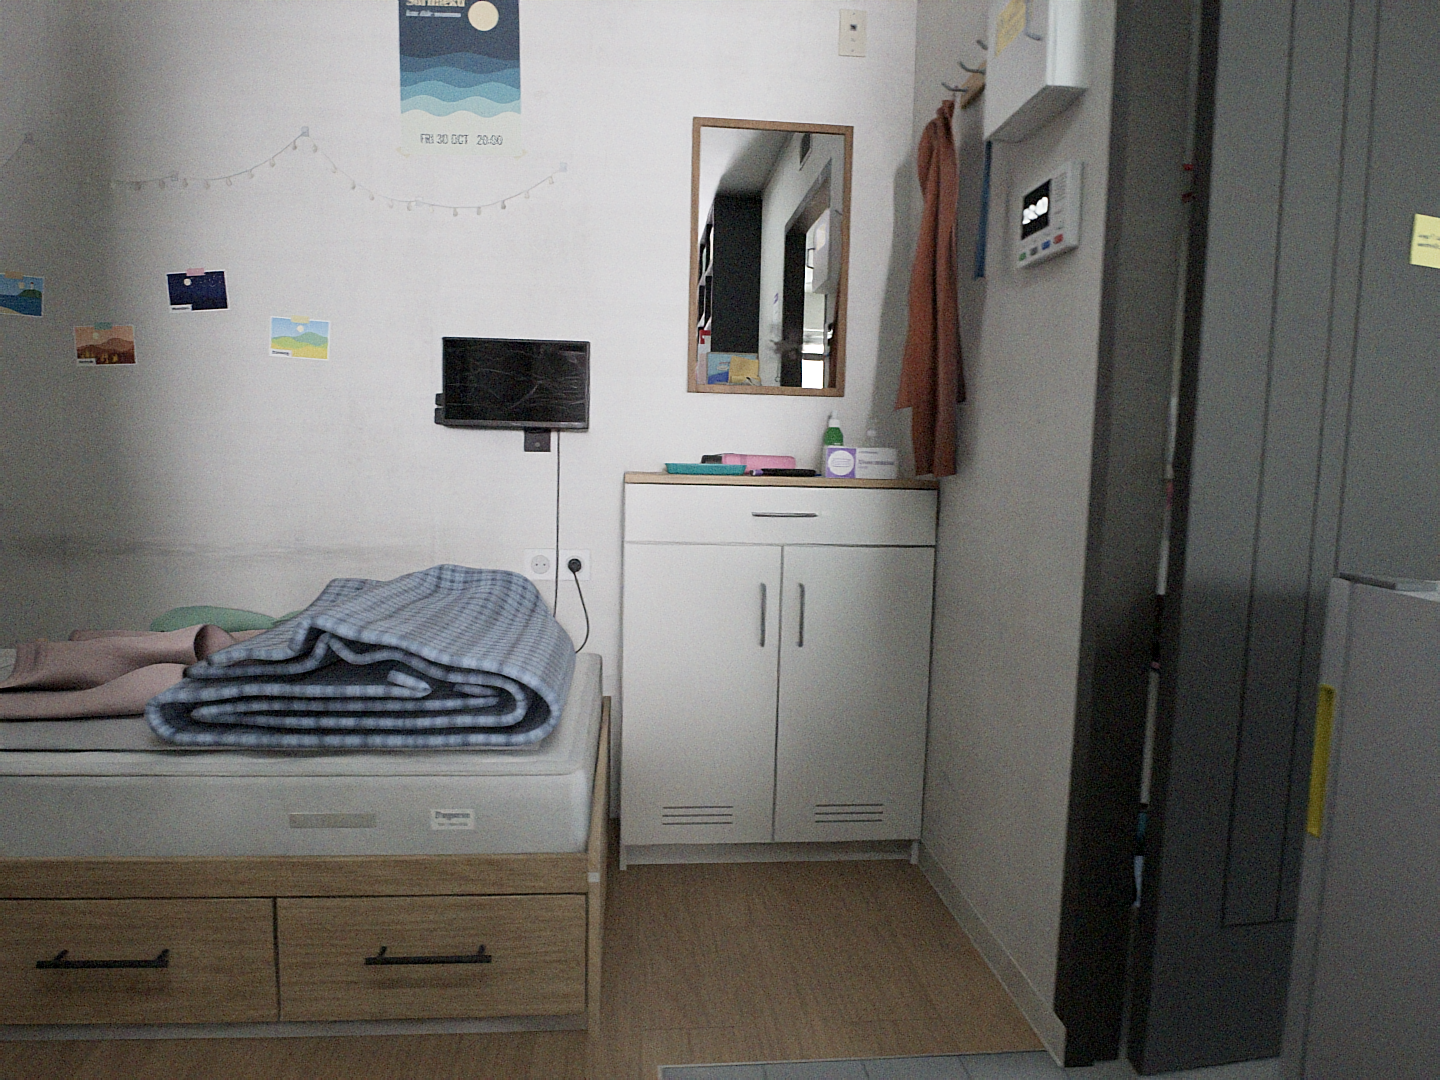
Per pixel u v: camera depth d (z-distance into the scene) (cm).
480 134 226.5
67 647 187.6
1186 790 140.4
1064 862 148.9
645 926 190.3
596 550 239.8
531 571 237.6
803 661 213.0
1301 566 140.4
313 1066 143.4
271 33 219.7
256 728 152.6
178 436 227.2
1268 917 146.2
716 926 191.0
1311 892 117.5
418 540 235.3
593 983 151.2
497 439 234.6
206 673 150.5
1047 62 142.5
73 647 171.1
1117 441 137.4
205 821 144.7
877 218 237.8
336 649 149.8
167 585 230.6
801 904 201.3
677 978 171.4
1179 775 139.9
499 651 160.1
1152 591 141.6
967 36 197.3
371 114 223.8
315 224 225.2
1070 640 148.4
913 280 198.4
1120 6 134.3
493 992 149.8
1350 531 141.6
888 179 237.0
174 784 143.8
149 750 151.3
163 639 173.3
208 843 145.1
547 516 237.7
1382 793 104.7
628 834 213.3
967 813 192.0
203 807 144.4
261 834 145.7
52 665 167.5
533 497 236.9
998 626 177.6
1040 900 157.2
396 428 232.0
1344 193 135.3
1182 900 142.4
